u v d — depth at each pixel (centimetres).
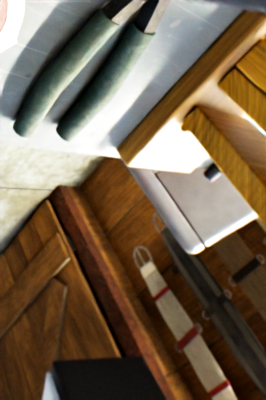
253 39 35.5
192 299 192.2
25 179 225.9
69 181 243.2
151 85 38.3
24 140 36.7
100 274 209.5
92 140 40.4
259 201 33.4
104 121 39.2
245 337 168.0
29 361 231.6
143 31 30.9
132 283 214.7
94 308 205.3
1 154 205.0
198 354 180.1
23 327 238.9
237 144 36.4
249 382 171.8
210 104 39.6
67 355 213.2
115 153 43.4
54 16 29.2
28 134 33.4
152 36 31.2
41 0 27.9
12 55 30.0
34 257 241.0
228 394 169.7
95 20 29.2
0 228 247.6
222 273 184.9
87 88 35.3
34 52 30.6
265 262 174.2
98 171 242.0
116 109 38.7
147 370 6.7
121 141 42.3
